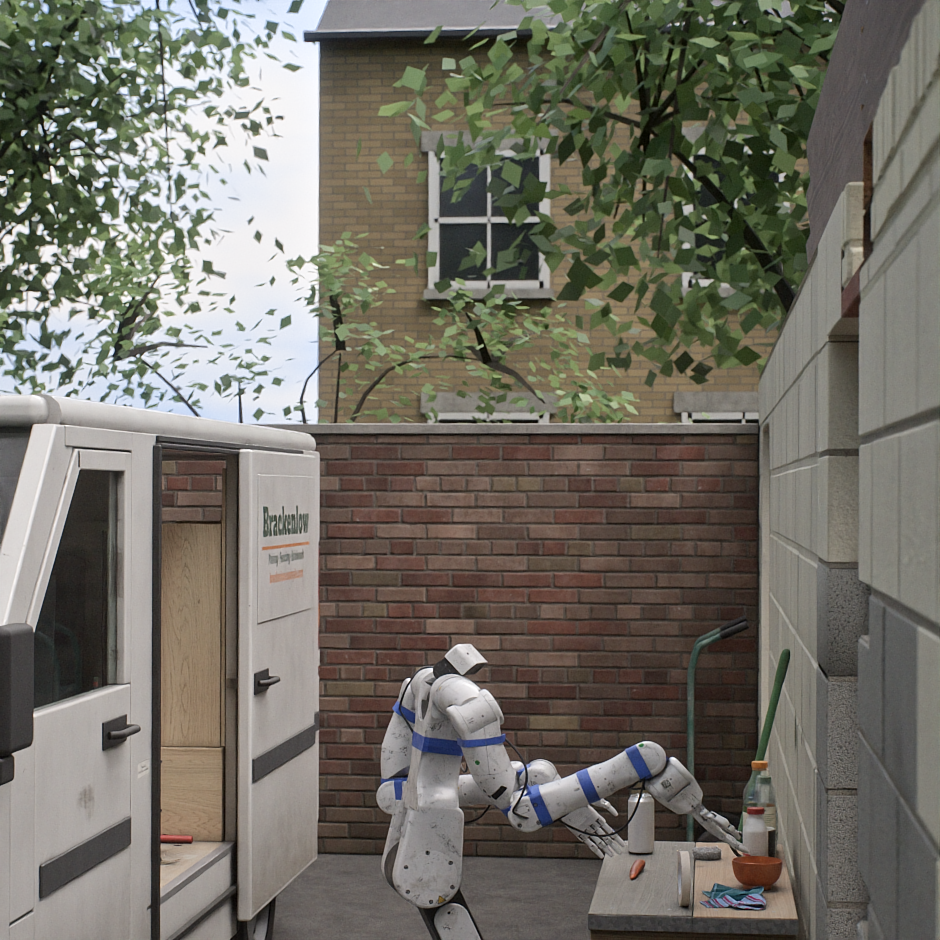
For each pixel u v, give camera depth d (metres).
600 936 4.959
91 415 5.278
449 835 5.272
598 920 4.937
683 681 9.991
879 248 2.978
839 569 4.237
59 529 4.979
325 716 10.167
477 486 10.090
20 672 4.493
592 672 10.039
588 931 8.395
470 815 10.094
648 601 10.009
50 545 4.915
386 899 9.036
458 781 5.492
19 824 4.697
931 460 2.266
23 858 4.726
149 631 5.785
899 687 2.644
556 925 8.512
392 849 5.382
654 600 10.006
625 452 10.018
